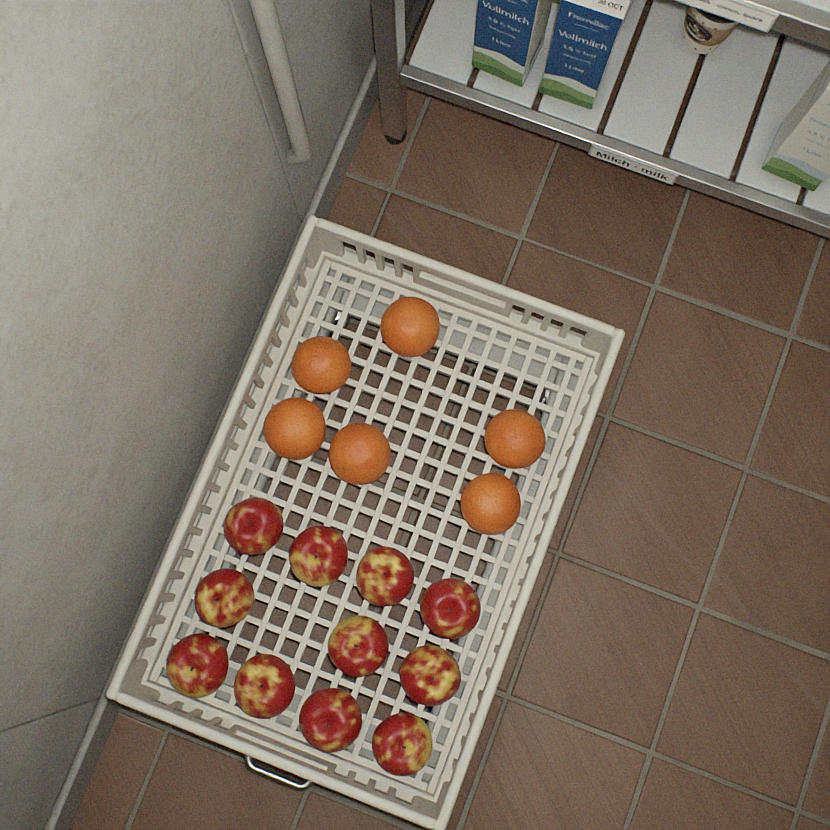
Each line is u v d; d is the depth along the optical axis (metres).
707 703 1.431
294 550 1.247
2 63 0.610
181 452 1.295
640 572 1.462
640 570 1.462
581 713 1.429
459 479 1.315
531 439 1.255
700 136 1.339
